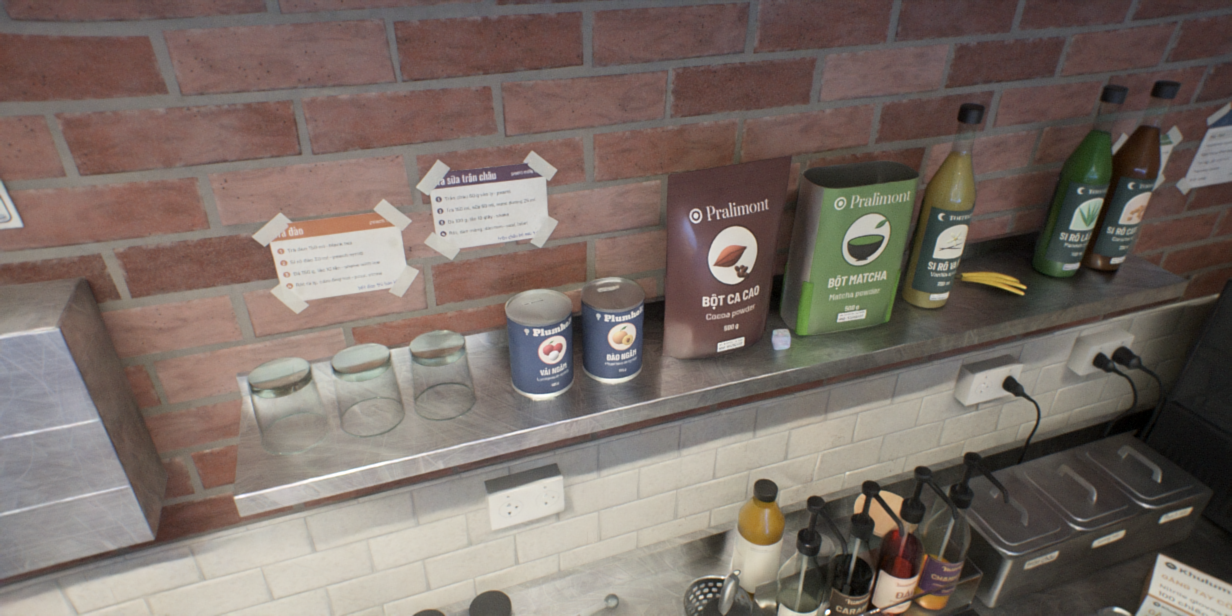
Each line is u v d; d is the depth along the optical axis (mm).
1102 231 1263
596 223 1042
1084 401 1724
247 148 839
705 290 995
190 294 899
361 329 997
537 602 1361
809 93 1063
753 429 1374
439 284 1005
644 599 1393
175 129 805
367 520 1158
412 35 841
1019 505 1375
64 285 827
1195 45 1283
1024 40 1151
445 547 1244
